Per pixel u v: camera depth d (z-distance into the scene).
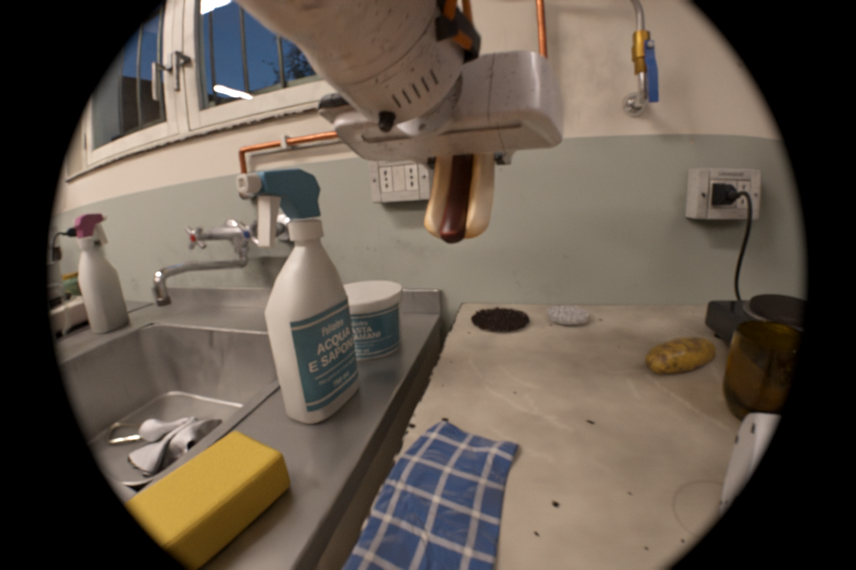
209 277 0.818
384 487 0.246
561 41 0.511
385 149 0.314
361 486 0.319
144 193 0.810
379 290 0.519
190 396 0.711
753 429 0.165
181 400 0.695
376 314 0.478
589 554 0.179
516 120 0.242
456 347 0.475
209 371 0.685
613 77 0.506
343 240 0.698
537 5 0.488
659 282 0.568
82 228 0.612
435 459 0.272
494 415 0.324
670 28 0.461
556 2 0.496
